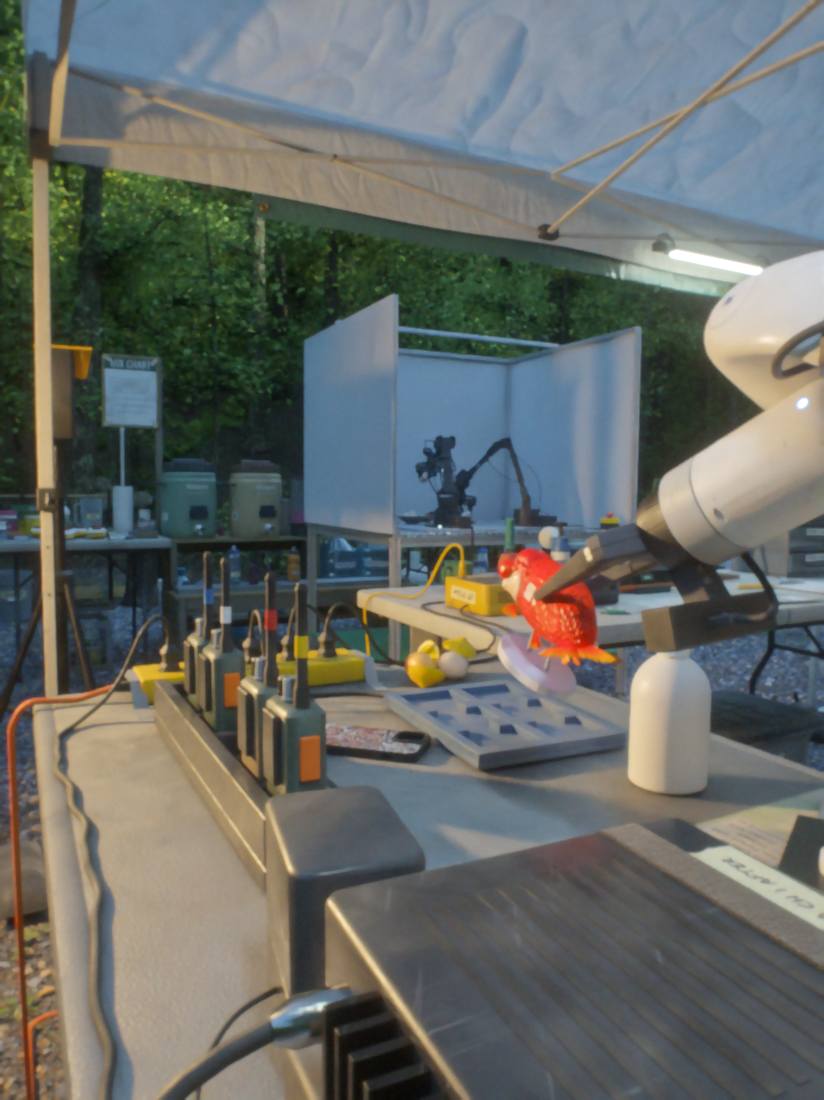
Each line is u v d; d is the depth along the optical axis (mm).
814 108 2536
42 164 1879
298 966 371
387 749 867
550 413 4510
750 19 2157
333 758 869
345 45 2016
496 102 2271
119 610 6453
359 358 3579
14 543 3954
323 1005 254
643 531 564
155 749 890
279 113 2183
